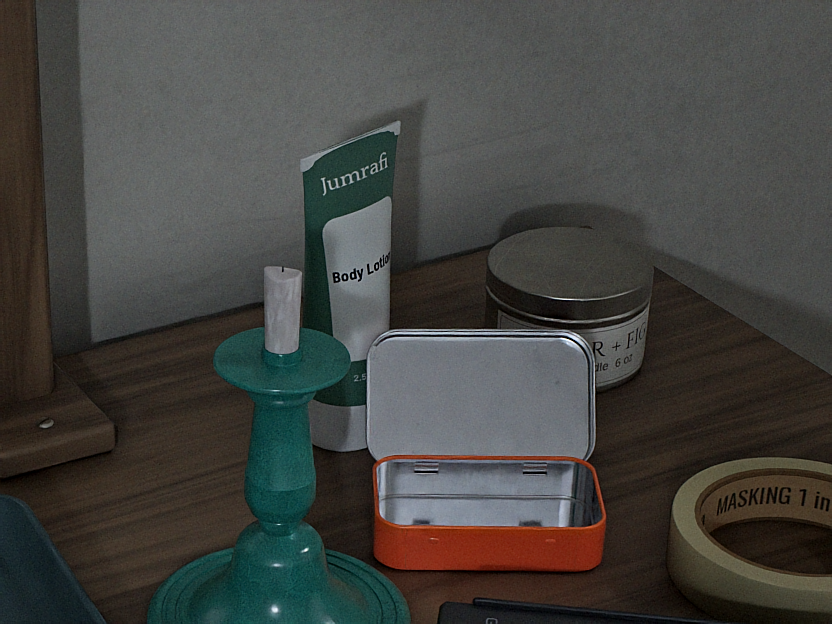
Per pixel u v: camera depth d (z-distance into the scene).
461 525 0.910
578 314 0.977
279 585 0.819
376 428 0.937
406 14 1.073
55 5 0.987
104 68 1.013
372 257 0.926
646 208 1.202
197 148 1.056
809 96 1.216
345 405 0.950
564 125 1.149
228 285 1.102
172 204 1.065
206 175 1.066
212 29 1.029
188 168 1.059
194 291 1.095
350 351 0.937
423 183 1.126
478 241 1.160
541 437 0.932
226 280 1.100
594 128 1.159
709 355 1.030
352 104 1.084
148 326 1.093
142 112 1.033
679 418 0.981
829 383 1.004
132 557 0.898
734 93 1.190
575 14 1.118
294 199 1.095
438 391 0.938
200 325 1.072
